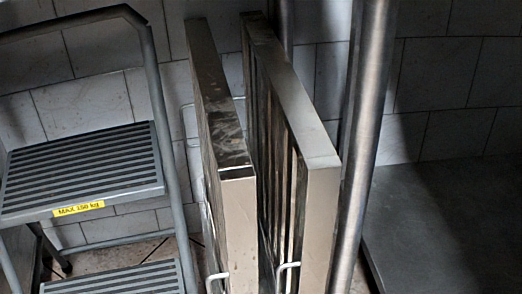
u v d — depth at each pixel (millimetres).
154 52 717
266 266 1105
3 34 671
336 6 904
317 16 920
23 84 977
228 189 616
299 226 733
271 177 911
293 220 797
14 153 950
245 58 961
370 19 467
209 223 1131
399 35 959
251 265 737
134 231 1362
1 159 1062
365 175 632
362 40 495
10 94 991
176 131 1120
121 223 1333
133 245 1393
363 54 505
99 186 854
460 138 1194
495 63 1014
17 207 848
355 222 702
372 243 1044
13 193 875
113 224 1332
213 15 906
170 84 1022
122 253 1380
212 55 800
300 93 704
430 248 1019
